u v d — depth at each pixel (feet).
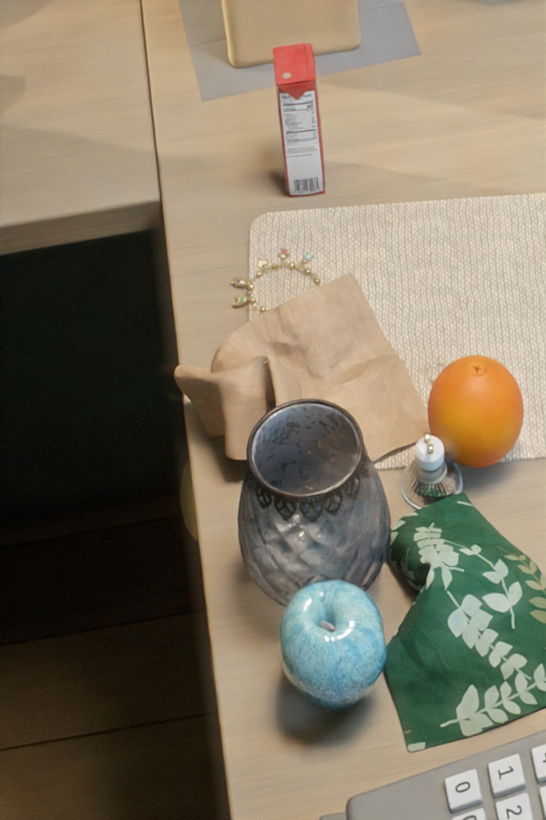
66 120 6.527
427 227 6.195
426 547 5.333
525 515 5.576
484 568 5.328
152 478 9.513
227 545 5.540
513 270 6.085
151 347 8.973
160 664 9.061
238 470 5.688
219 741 8.825
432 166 6.361
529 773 4.492
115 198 6.315
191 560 9.383
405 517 5.497
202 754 8.789
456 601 5.259
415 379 5.850
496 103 6.520
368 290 6.052
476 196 6.281
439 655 5.227
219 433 5.745
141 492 9.561
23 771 8.755
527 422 5.750
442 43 6.692
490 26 6.735
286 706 5.242
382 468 5.669
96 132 6.490
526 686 5.236
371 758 5.148
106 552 9.419
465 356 5.575
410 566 5.360
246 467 5.693
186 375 5.669
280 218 6.232
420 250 6.141
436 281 6.067
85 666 9.062
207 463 5.704
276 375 5.544
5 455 9.242
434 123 6.473
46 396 9.050
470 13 6.776
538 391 5.814
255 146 6.432
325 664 5.026
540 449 5.694
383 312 6.000
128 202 6.308
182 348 5.952
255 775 5.127
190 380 5.657
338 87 6.581
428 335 5.945
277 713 5.231
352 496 5.137
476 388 5.482
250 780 5.118
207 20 6.788
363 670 5.059
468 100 6.531
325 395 5.800
